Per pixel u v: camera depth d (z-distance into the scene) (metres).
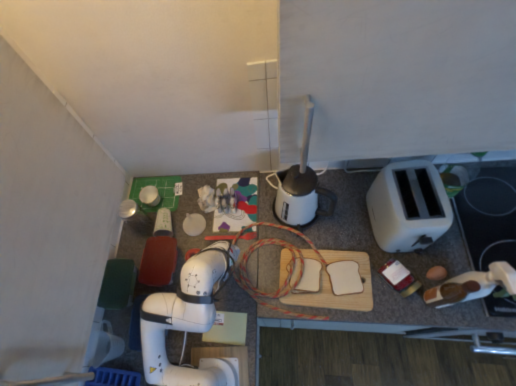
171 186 1.254
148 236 1.179
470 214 0.964
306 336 1.728
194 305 0.596
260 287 1.008
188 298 0.596
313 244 0.998
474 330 0.901
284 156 0.584
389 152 0.550
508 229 0.923
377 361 1.607
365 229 1.018
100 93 0.881
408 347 1.605
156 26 0.683
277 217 1.085
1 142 0.370
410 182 0.857
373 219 0.982
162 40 0.713
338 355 1.655
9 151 0.380
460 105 0.440
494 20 0.331
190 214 1.182
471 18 0.330
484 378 1.491
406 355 1.592
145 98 0.888
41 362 0.426
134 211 1.044
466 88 0.413
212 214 1.162
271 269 1.026
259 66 0.752
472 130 0.485
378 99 0.439
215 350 0.938
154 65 0.779
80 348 0.510
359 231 1.019
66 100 0.917
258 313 0.974
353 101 0.445
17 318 0.388
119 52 0.751
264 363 1.713
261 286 1.009
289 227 1.032
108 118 0.979
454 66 0.384
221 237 1.094
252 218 1.120
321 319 0.921
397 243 0.885
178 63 0.769
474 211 0.965
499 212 0.949
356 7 0.326
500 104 0.435
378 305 0.912
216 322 0.988
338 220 1.051
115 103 0.915
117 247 1.185
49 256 0.444
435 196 0.827
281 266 1.007
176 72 0.795
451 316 0.863
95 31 0.704
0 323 0.365
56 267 0.458
